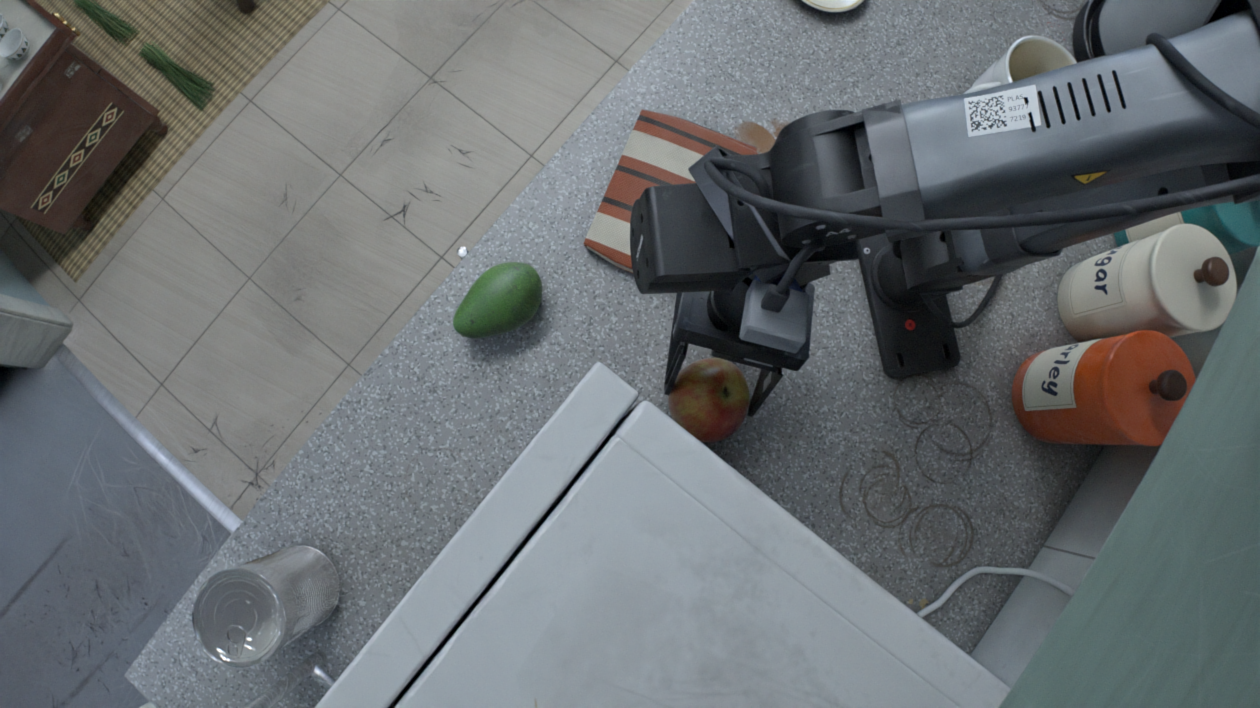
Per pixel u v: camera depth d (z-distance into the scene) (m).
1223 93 0.226
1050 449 0.612
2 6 1.109
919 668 0.318
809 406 0.606
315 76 1.578
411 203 1.546
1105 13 0.633
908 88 0.654
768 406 0.604
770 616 0.319
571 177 0.625
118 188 1.512
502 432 0.590
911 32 0.664
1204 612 0.081
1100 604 0.100
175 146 1.533
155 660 0.547
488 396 0.594
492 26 1.616
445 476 0.583
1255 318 0.108
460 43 1.606
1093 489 0.586
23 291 1.411
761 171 0.376
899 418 0.609
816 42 0.656
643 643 0.315
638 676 0.312
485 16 1.619
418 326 0.599
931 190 0.294
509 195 1.559
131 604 1.390
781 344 0.377
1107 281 0.558
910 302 0.591
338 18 1.602
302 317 1.498
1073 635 0.101
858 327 0.618
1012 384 0.618
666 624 0.316
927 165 0.295
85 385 1.448
